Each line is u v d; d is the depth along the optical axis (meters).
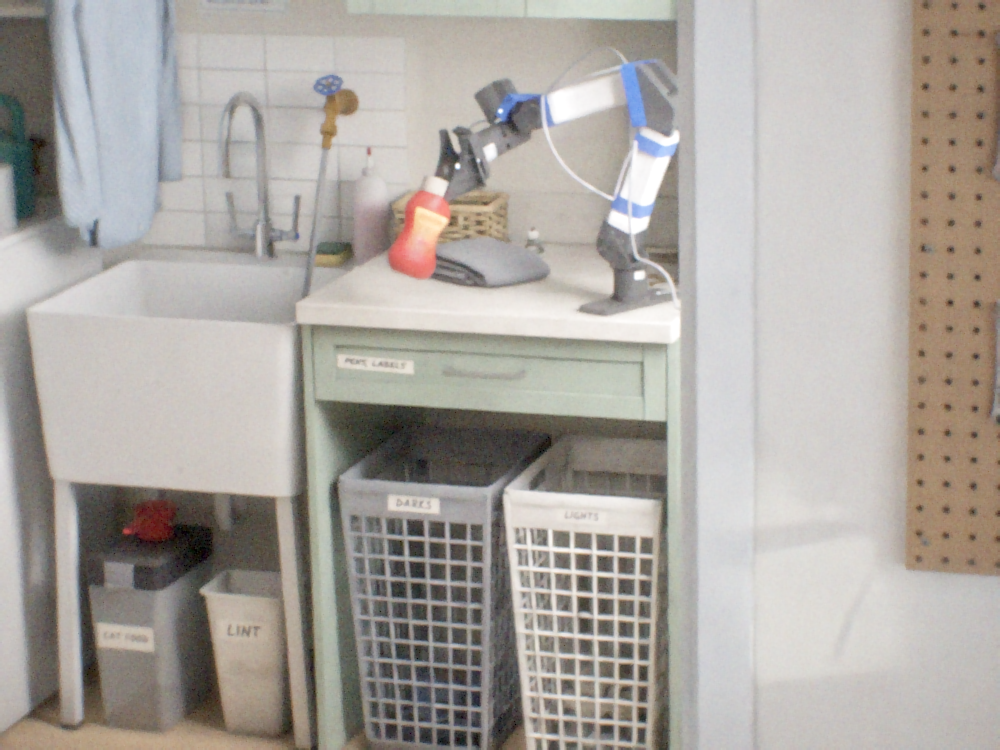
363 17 5.745
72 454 5.503
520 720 5.655
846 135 2.699
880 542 2.786
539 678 5.367
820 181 2.718
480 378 5.198
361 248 5.760
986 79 2.621
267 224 5.829
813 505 2.798
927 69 2.636
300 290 5.785
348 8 5.397
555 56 5.643
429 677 5.677
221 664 5.591
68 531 5.568
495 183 5.745
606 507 5.222
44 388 5.480
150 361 5.391
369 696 5.527
